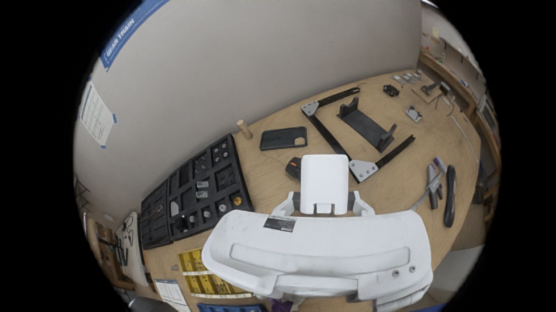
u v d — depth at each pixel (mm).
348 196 137
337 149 351
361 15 243
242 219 119
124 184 344
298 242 91
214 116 424
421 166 275
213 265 67
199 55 241
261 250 90
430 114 340
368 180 309
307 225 104
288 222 110
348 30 308
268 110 510
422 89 389
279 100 492
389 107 404
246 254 87
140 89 191
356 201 128
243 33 246
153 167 419
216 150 456
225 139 467
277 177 374
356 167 310
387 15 215
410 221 75
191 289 220
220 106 407
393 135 348
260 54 322
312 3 204
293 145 398
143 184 438
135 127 256
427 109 355
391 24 259
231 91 383
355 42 359
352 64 452
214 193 359
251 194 366
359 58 431
